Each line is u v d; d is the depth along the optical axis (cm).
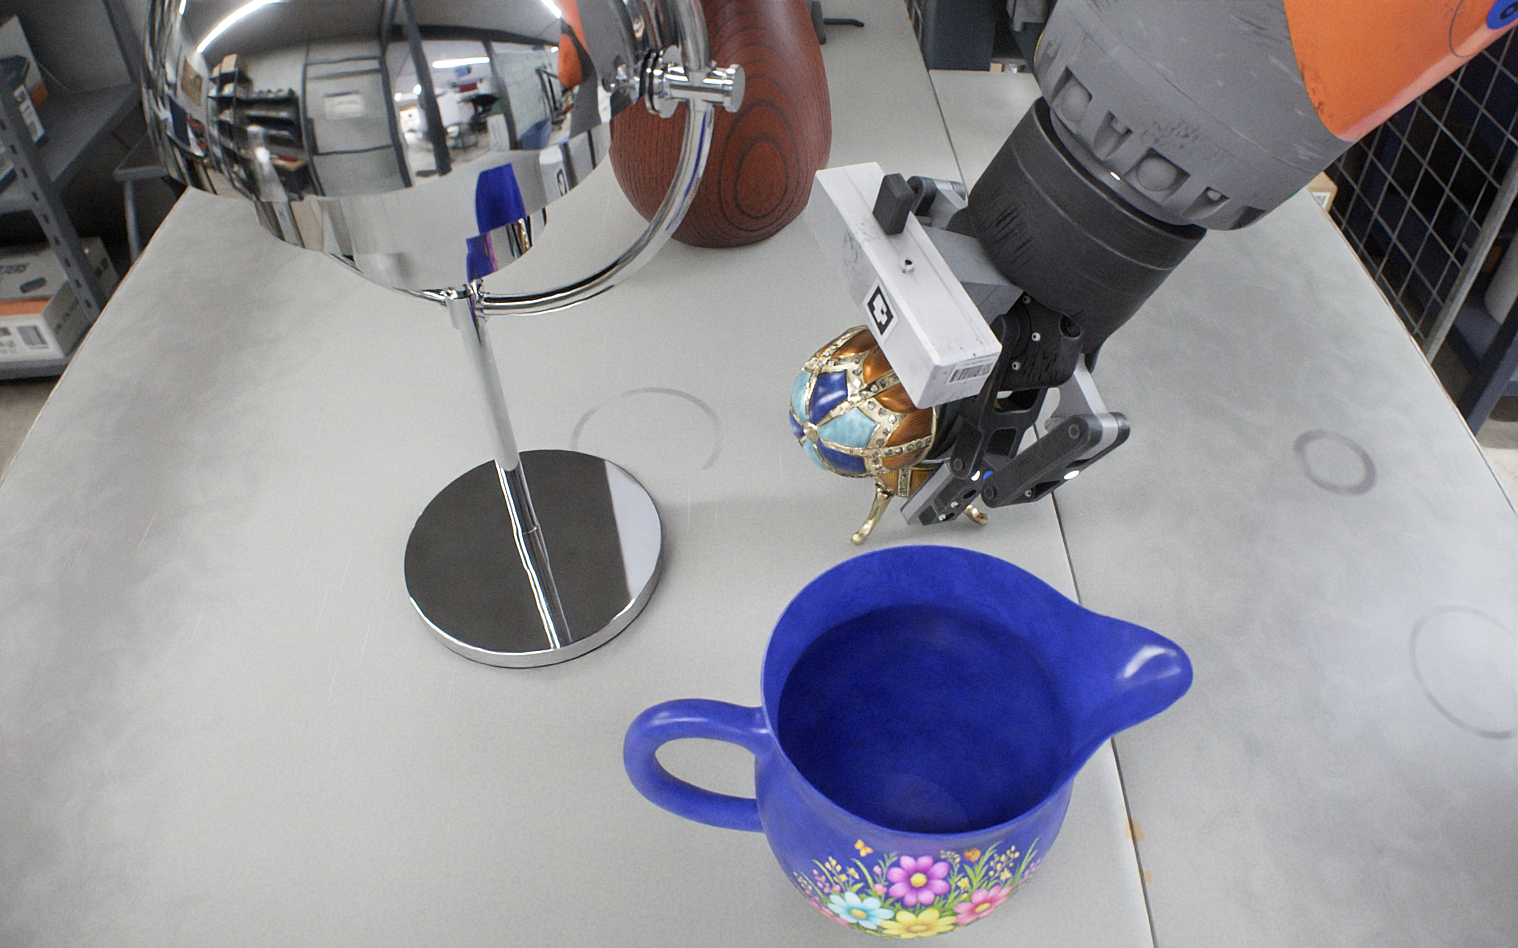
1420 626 43.2
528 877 35.8
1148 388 53.7
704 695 41.1
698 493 48.4
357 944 33.7
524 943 34.1
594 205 64.9
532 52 22.5
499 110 22.6
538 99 23.1
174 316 57.9
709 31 50.3
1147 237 31.4
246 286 59.7
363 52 20.7
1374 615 43.7
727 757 39.3
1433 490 49.0
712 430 51.1
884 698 37.3
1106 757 39.3
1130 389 53.6
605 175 67.4
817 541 46.5
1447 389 197.9
